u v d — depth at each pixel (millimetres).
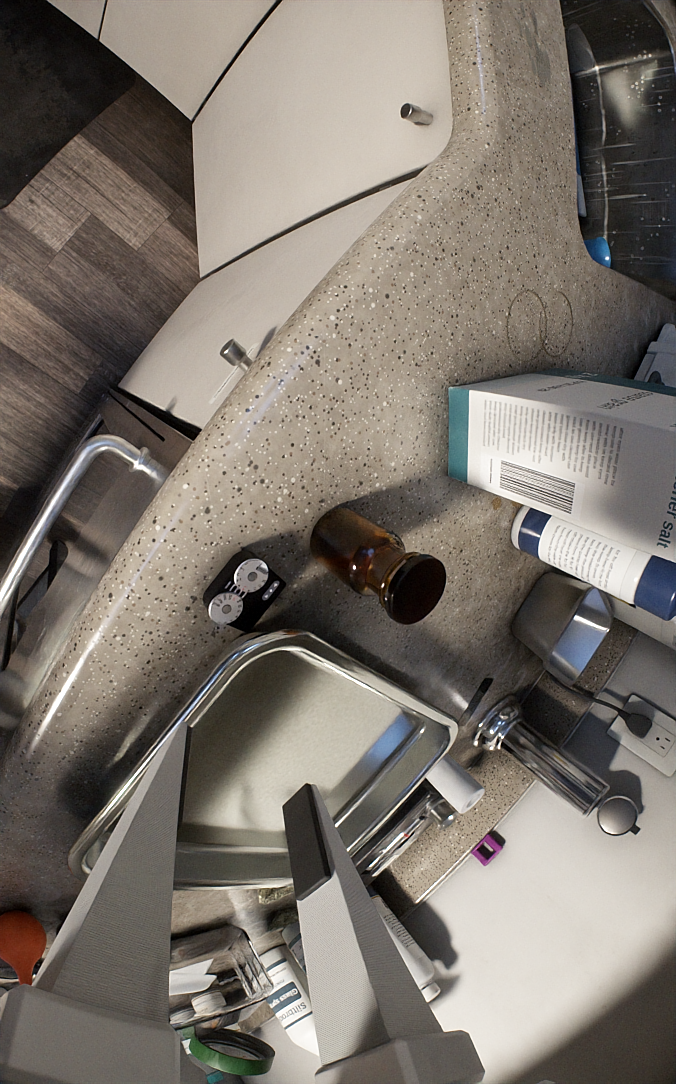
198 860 329
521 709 552
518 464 258
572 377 300
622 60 357
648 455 181
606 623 517
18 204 666
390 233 225
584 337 356
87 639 227
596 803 445
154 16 419
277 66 402
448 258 247
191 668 266
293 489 256
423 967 437
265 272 453
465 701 493
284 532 264
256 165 527
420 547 336
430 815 507
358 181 370
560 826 494
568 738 549
